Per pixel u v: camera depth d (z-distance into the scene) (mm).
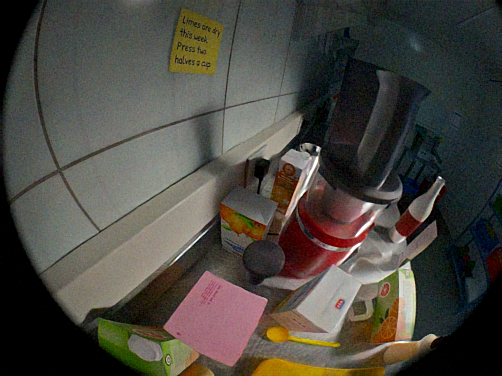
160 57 125
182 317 85
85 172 79
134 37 89
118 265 83
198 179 221
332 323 88
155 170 166
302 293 157
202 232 284
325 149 248
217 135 269
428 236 221
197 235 273
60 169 52
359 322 152
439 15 714
